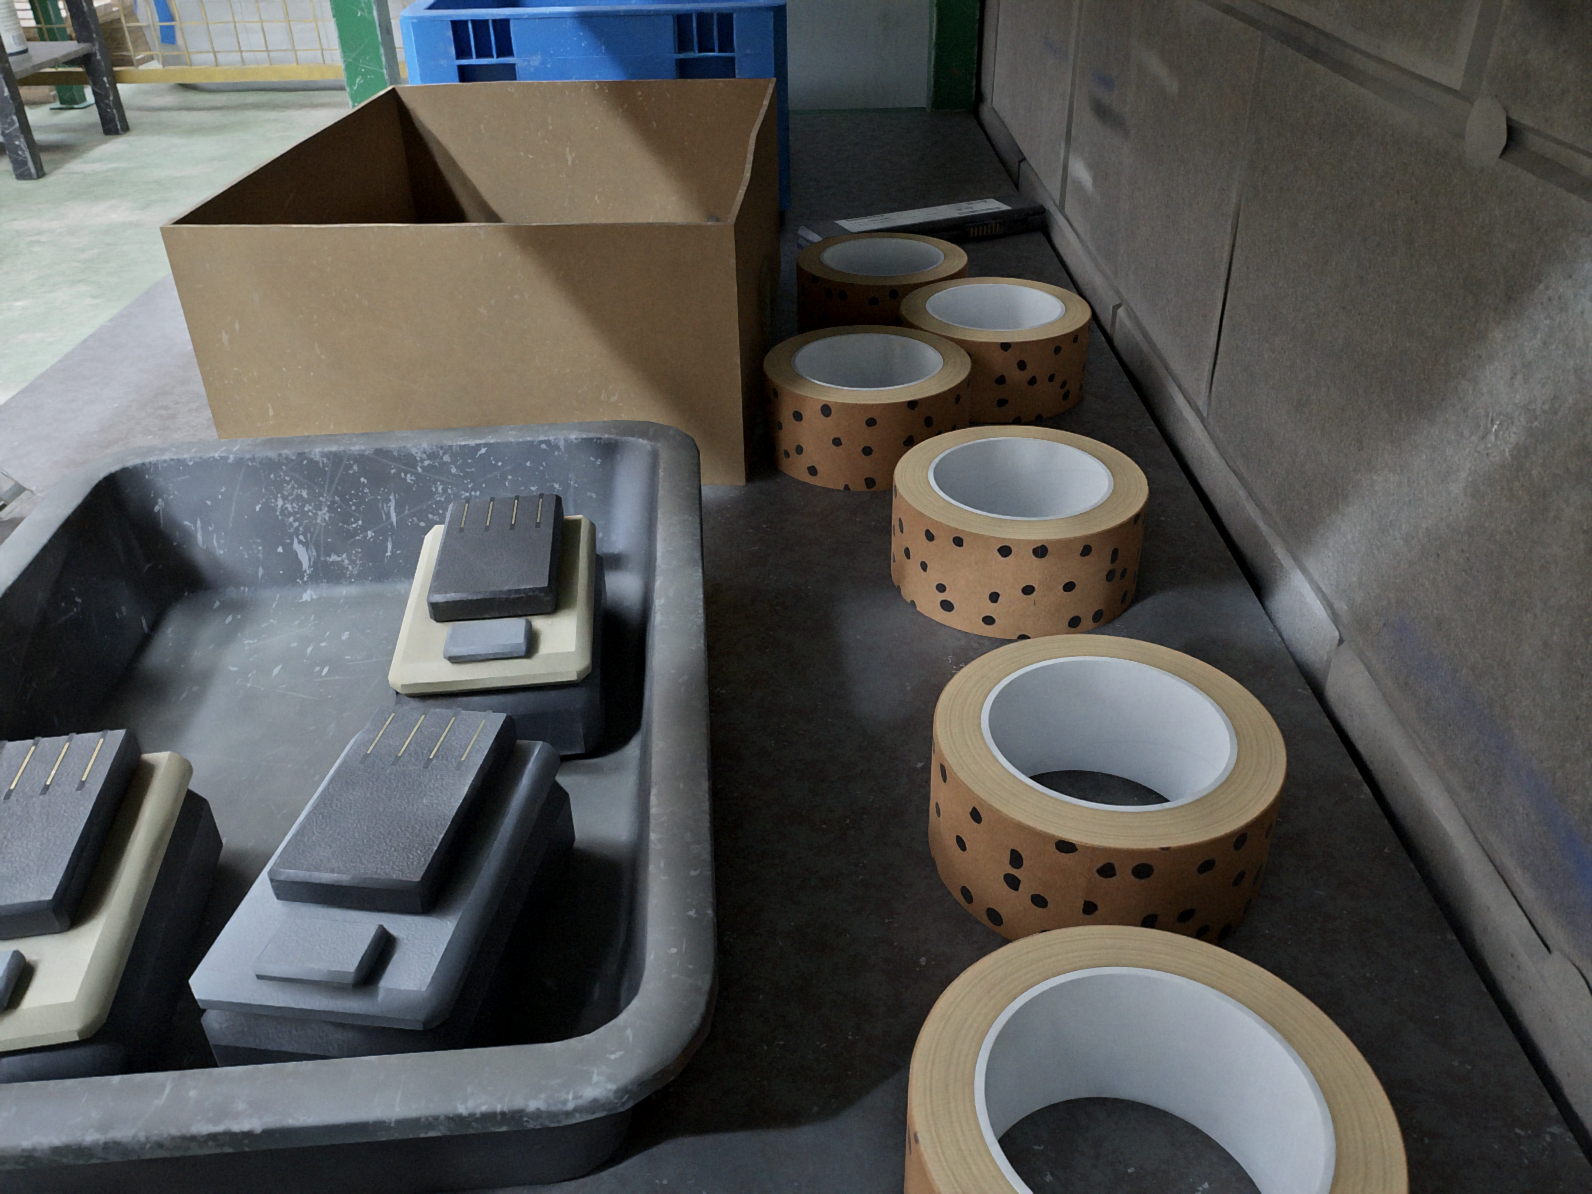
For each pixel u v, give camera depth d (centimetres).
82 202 195.9
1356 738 49.6
